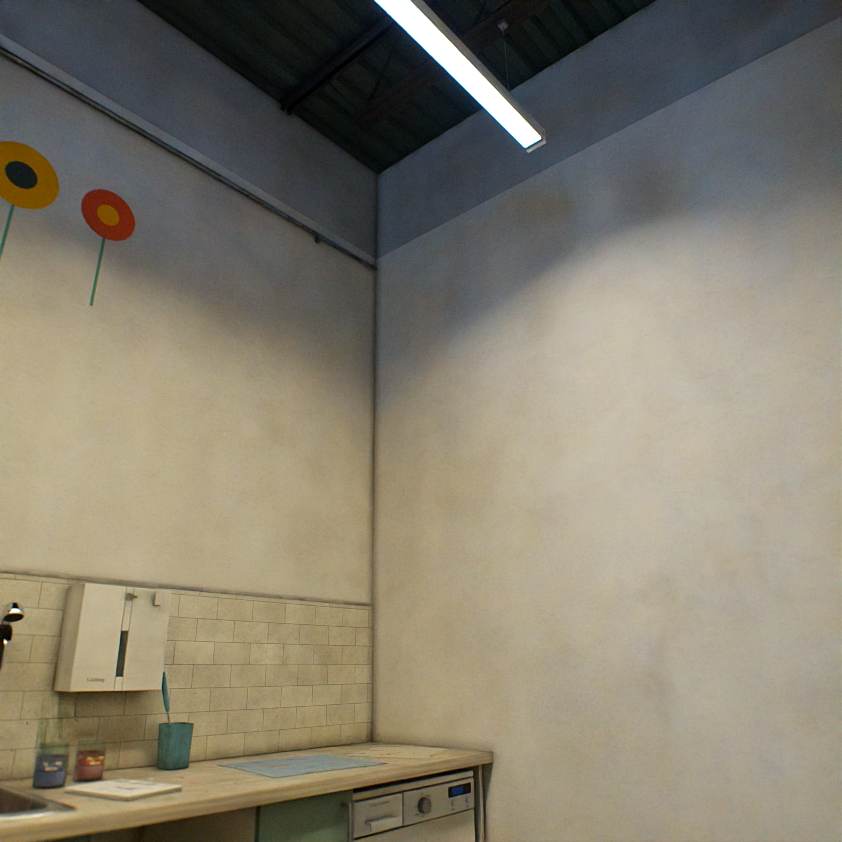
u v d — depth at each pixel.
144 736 2.054
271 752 2.379
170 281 2.549
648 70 2.822
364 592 2.930
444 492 2.845
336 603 2.782
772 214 2.210
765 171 2.265
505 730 2.365
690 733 1.963
